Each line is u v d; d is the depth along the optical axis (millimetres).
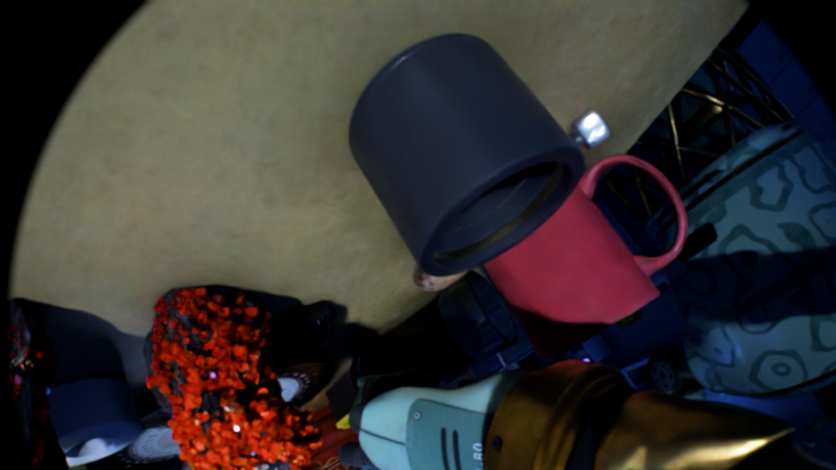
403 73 103
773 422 81
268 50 84
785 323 367
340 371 390
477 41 110
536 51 131
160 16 63
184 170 101
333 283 212
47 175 75
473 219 151
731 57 449
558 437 104
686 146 440
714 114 502
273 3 75
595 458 98
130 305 135
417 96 101
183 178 103
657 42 160
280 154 116
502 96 100
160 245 119
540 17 117
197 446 119
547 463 103
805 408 2805
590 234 207
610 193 1467
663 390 591
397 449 157
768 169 390
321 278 200
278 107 100
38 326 105
